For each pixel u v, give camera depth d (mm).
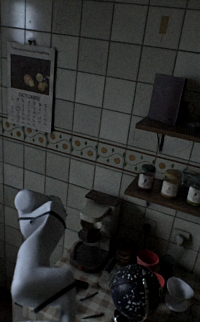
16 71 1548
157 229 1536
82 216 1383
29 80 1534
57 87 1497
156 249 1579
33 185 1776
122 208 1579
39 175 1732
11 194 1874
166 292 1405
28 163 1735
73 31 1369
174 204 1239
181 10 1167
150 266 1433
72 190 1672
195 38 1180
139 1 1217
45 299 667
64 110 1524
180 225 1477
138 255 1493
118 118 1421
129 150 1452
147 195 1283
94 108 1453
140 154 1436
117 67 1342
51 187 1726
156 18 1213
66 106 1512
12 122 1666
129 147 1447
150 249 1594
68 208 1727
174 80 1169
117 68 1344
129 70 1325
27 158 1726
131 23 1257
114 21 1281
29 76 1527
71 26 1365
